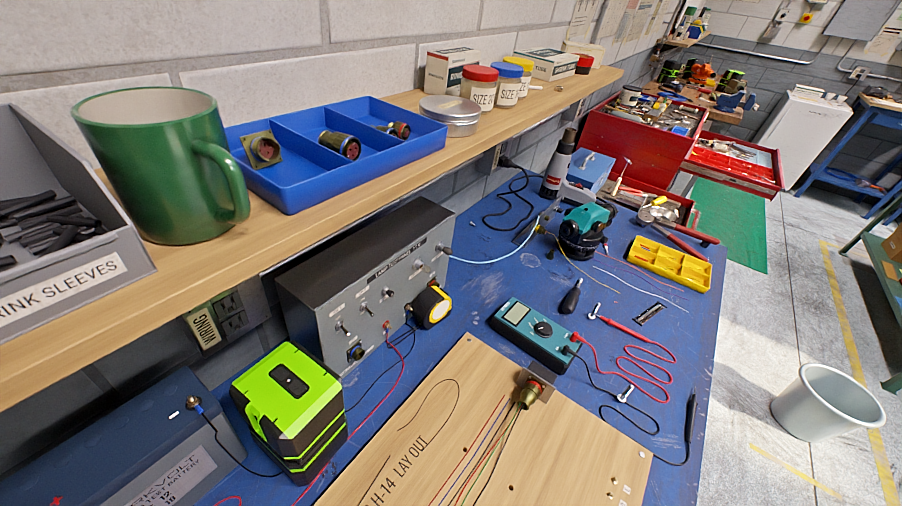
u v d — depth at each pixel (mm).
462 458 530
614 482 524
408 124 489
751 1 3562
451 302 732
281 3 417
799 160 3513
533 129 1294
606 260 975
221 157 230
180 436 394
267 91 449
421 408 582
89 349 210
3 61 275
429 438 547
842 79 3442
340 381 452
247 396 422
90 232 265
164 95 270
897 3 3008
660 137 1577
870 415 1476
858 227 3276
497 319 724
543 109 649
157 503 413
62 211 278
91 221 265
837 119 3238
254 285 504
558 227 1079
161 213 250
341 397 458
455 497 490
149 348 479
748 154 1770
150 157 225
